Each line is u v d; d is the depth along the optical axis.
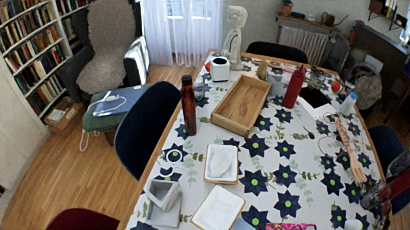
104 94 1.332
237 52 0.861
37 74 1.254
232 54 0.867
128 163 0.573
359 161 0.497
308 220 0.380
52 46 1.418
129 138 0.637
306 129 0.615
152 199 0.368
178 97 0.887
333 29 1.504
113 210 1.038
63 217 0.349
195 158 0.538
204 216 0.388
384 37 0.891
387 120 1.555
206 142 0.584
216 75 0.803
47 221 0.860
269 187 0.463
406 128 1.529
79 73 1.497
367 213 0.354
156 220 0.384
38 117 1.307
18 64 1.027
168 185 0.419
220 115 0.602
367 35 0.920
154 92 0.782
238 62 0.938
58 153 1.339
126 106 1.227
